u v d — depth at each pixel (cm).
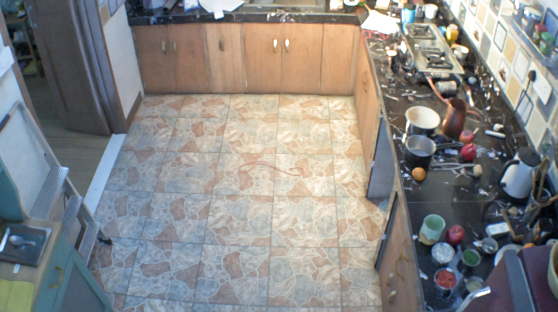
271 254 246.8
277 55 337.9
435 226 159.5
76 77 290.3
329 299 224.2
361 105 315.9
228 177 292.9
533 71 175.1
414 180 184.7
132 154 309.4
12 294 132.0
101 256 241.3
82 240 222.3
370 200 277.3
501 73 214.6
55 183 194.5
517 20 173.8
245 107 350.8
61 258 159.5
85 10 252.9
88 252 217.4
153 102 357.5
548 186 162.7
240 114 344.0
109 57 284.0
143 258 242.1
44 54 279.7
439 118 201.6
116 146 315.5
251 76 351.7
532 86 180.4
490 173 187.1
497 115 218.5
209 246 250.4
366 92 290.8
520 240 157.6
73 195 217.9
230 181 290.1
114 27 289.9
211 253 246.7
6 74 164.0
